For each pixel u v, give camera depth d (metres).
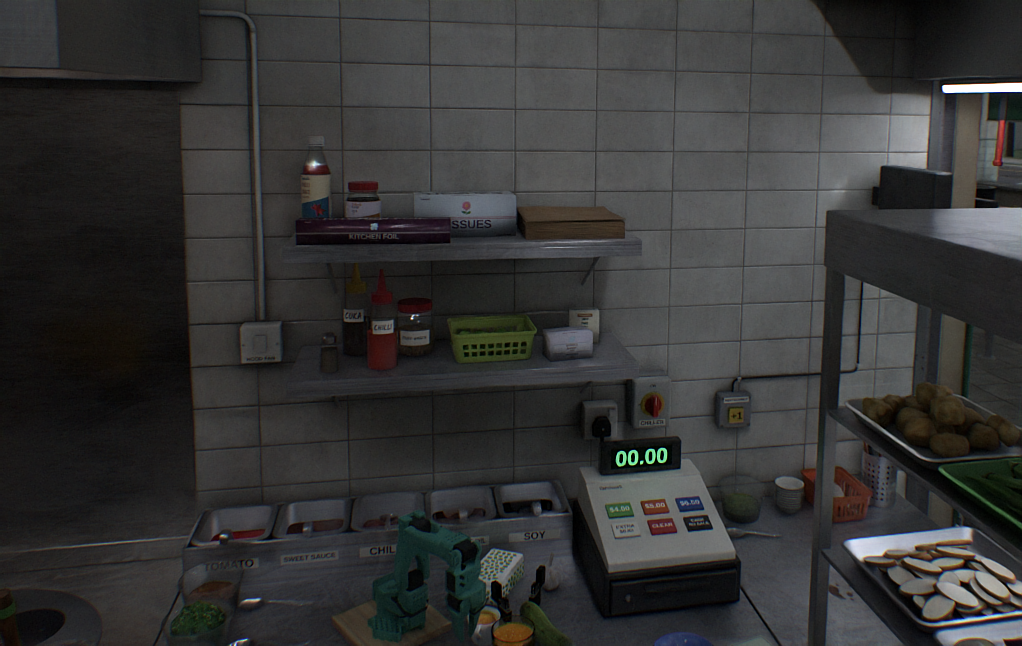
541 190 2.049
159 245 1.872
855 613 1.763
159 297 1.885
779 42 2.136
